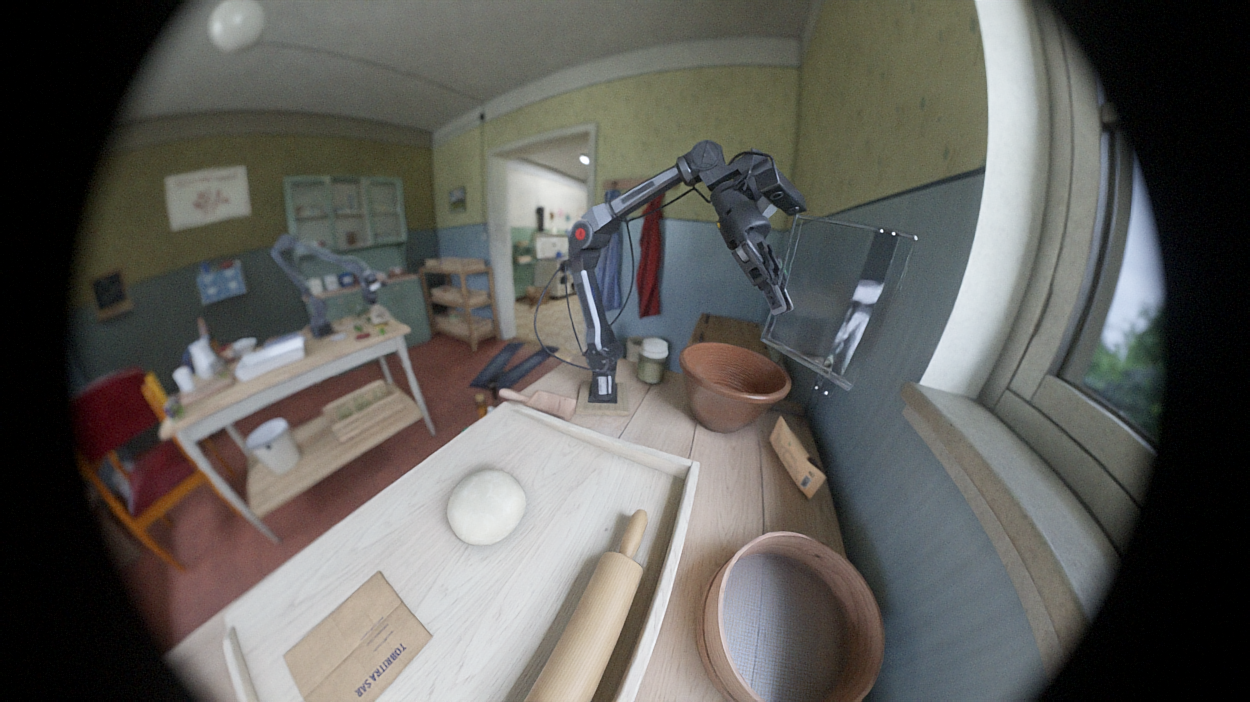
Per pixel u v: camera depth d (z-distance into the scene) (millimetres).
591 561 274
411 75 1164
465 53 1100
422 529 272
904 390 251
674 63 1158
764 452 485
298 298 1537
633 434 537
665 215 1613
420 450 1264
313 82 754
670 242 1670
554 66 1406
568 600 225
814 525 316
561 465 424
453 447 429
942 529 132
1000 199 111
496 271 2537
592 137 1582
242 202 833
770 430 551
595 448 468
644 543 300
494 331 2831
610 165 1632
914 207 267
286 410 1238
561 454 448
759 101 1072
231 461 659
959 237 176
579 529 316
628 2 791
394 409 1259
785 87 968
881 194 367
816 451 476
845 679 100
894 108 265
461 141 2119
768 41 869
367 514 264
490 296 2731
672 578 227
